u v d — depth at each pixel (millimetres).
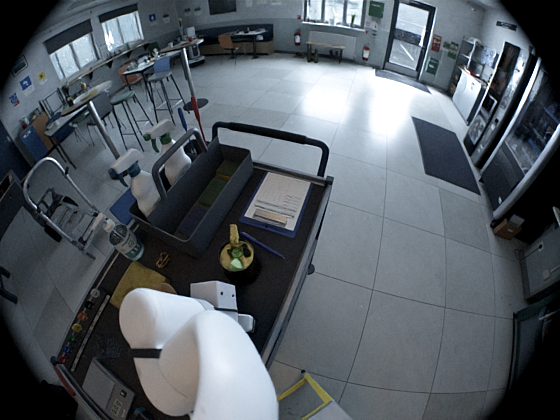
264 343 404
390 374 958
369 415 801
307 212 617
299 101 3016
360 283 1372
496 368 734
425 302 1228
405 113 2915
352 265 1460
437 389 809
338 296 1327
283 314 428
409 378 913
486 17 1860
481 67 2596
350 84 3562
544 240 940
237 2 4192
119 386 287
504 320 964
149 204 501
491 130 1727
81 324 360
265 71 4022
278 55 4983
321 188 672
